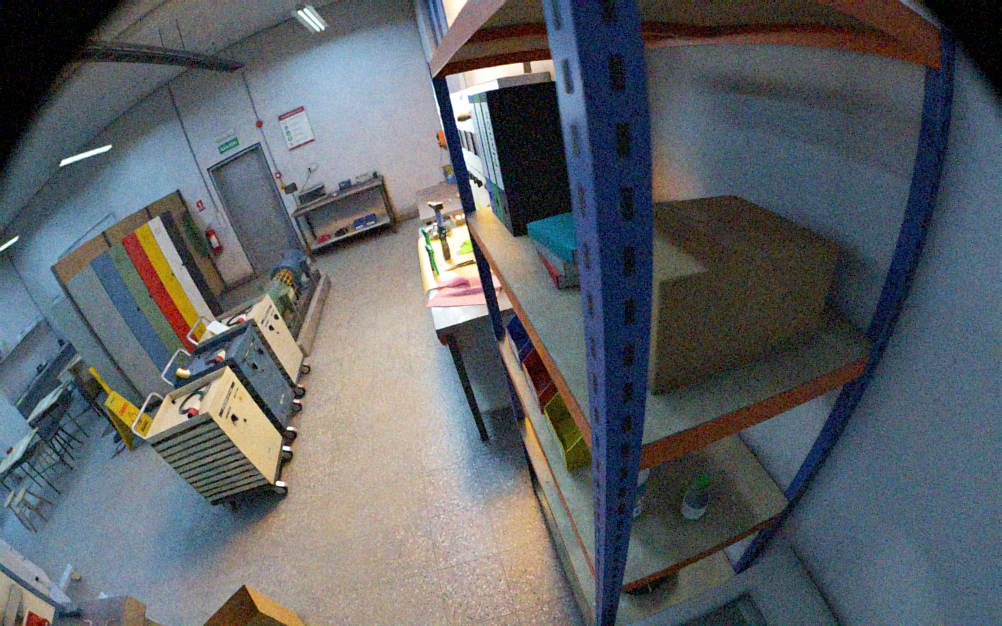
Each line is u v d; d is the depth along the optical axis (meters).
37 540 2.116
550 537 1.765
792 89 0.367
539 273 0.661
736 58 0.424
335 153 4.788
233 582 1.761
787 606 0.642
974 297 0.242
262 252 5.513
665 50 0.561
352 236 5.749
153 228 3.101
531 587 1.606
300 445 2.475
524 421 1.587
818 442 0.592
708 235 0.379
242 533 2.003
